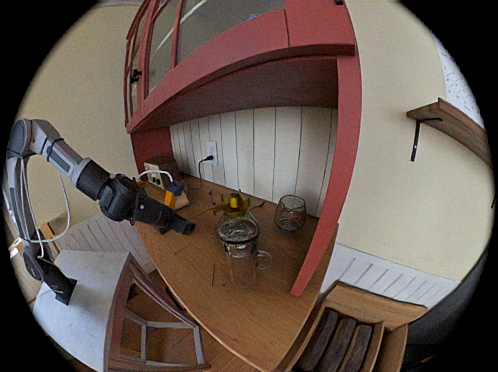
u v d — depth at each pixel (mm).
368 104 230
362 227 363
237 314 190
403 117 177
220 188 656
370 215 334
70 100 235
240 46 86
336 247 442
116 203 169
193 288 232
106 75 364
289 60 87
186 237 366
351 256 418
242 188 605
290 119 366
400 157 224
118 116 573
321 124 318
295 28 54
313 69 95
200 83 149
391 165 250
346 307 461
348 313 462
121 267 234
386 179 271
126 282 228
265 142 450
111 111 518
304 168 403
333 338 391
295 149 397
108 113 507
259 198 562
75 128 348
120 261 249
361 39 134
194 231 390
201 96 210
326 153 343
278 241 352
